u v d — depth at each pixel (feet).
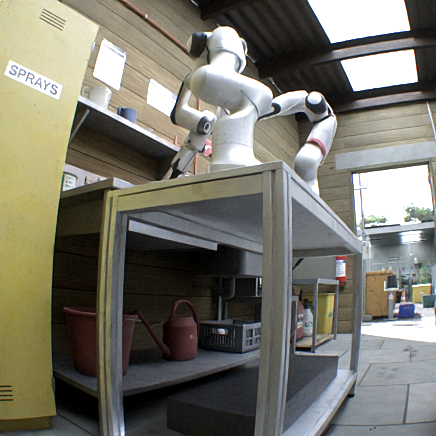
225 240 3.997
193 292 7.633
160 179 6.866
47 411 2.746
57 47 3.380
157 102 7.203
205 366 4.858
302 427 2.505
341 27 9.908
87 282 5.266
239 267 6.345
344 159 14.018
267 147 12.072
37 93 3.171
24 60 2.994
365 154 13.510
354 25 9.649
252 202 2.689
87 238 4.687
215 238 3.811
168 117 7.514
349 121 14.193
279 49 11.732
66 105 3.518
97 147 5.739
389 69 11.941
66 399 3.954
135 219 2.843
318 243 4.764
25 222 2.997
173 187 2.344
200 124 4.716
